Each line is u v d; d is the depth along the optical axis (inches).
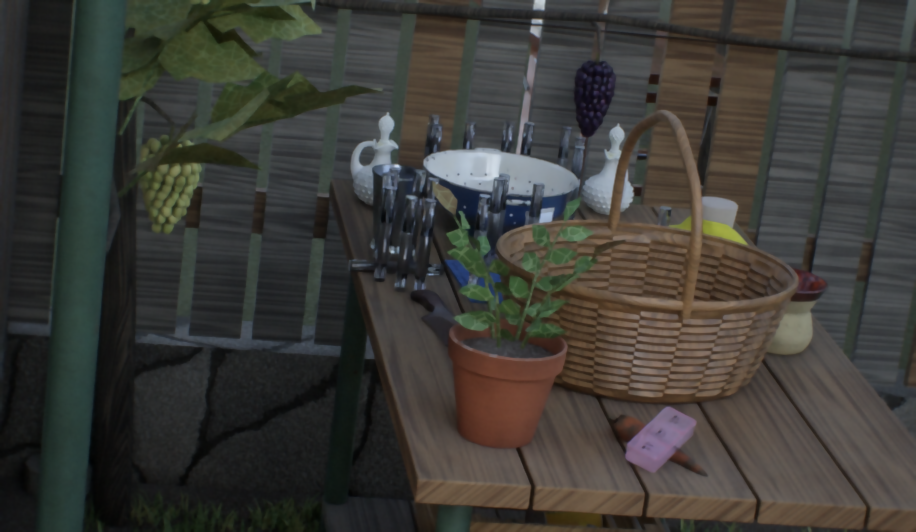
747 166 168.94
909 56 164.19
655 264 123.72
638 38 164.69
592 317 112.39
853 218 171.41
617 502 103.70
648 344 112.76
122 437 161.44
